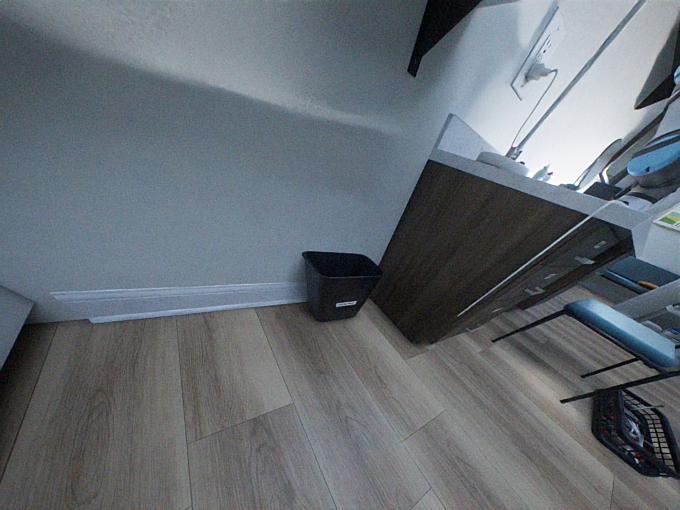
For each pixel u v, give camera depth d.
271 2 0.268
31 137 0.278
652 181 0.512
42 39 0.229
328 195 0.531
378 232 0.731
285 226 0.555
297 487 0.421
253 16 0.271
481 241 0.515
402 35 0.344
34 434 0.363
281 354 0.645
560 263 0.474
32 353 0.448
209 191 0.415
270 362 0.612
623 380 1.294
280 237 0.578
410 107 0.439
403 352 0.834
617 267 3.322
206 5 0.252
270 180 0.445
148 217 0.409
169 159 0.352
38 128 0.275
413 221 0.671
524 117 0.581
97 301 0.500
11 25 0.217
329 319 0.808
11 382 0.403
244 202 0.460
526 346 1.219
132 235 0.424
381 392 0.657
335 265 0.722
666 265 3.002
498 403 0.788
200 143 0.351
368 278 0.637
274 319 0.745
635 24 0.491
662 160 0.454
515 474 0.594
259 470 0.422
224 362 0.568
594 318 0.777
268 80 0.324
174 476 0.379
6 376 0.407
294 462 0.451
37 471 0.335
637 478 0.728
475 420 0.693
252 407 0.506
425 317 0.769
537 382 0.976
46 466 0.341
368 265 0.739
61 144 0.293
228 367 0.561
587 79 0.562
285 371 0.606
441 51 0.382
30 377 0.417
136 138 0.317
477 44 0.396
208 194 0.419
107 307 0.525
